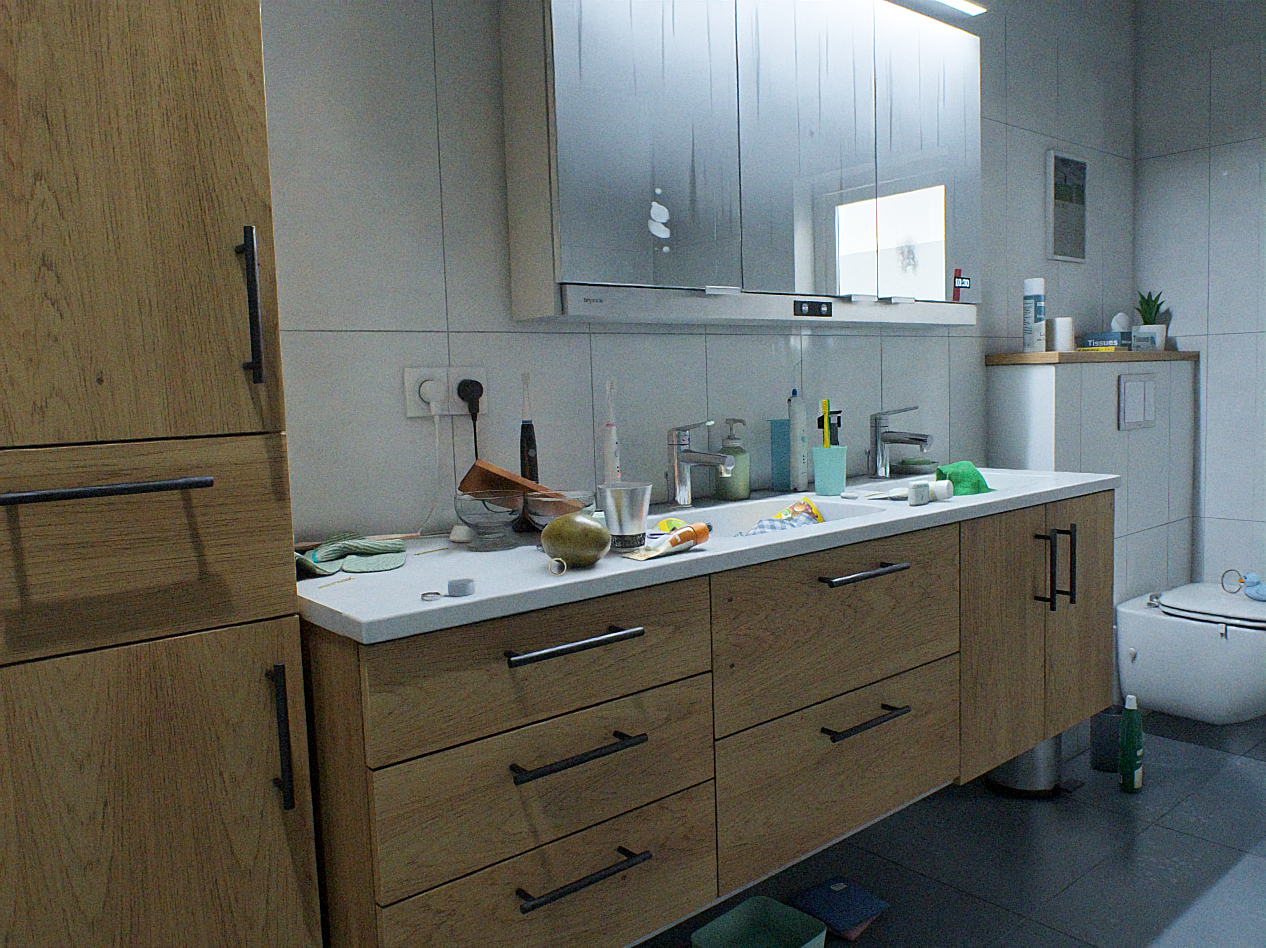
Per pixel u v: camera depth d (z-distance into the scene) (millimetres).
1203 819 2335
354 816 1109
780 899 2051
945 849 2241
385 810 1072
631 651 1291
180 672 1048
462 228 1642
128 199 993
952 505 1774
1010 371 2663
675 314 1765
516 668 1175
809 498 1858
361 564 1342
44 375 952
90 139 968
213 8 1036
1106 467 2788
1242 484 3087
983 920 1941
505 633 1162
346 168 1507
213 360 1055
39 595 959
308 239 1474
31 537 952
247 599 1091
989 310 2711
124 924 1022
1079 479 2122
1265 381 3011
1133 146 3245
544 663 1201
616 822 1288
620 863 1243
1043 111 2853
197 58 1028
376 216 1542
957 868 2152
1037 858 2182
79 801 990
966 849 2237
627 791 1298
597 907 1274
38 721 963
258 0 1066
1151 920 1915
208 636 1065
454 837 1130
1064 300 2985
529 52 1608
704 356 2016
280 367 1102
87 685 990
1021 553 1934
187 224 1031
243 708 1093
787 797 1510
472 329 1664
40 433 953
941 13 2272
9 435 936
